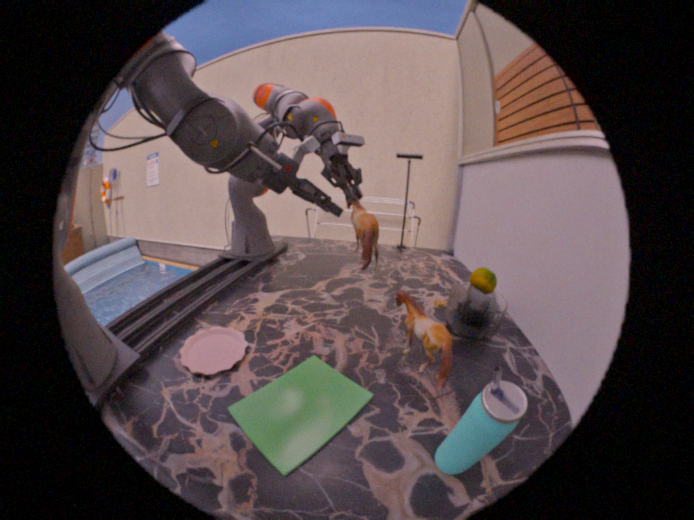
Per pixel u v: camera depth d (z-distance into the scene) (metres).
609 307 0.196
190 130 0.238
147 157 2.548
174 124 0.221
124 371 0.288
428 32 1.399
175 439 0.225
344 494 0.197
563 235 0.403
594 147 0.198
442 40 1.417
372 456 0.264
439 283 0.905
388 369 0.459
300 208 2.334
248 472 0.214
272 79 1.910
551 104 0.501
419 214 2.103
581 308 0.306
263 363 0.456
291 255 1.177
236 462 0.226
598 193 0.242
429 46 1.486
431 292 0.825
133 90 0.168
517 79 0.708
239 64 1.883
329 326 0.610
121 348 0.343
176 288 0.714
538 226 0.523
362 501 0.184
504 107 0.980
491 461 0.206
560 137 0.327
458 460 0.193
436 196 2.011
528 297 0.551
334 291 0.813
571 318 0.338
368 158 2.031
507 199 0.715
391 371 0.453
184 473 0.164
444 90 1.643
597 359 0.189
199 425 0.274
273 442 0.271
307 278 0.910
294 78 1.874
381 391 0.399
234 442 0.262
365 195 2.154
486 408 0.176
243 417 0.307
